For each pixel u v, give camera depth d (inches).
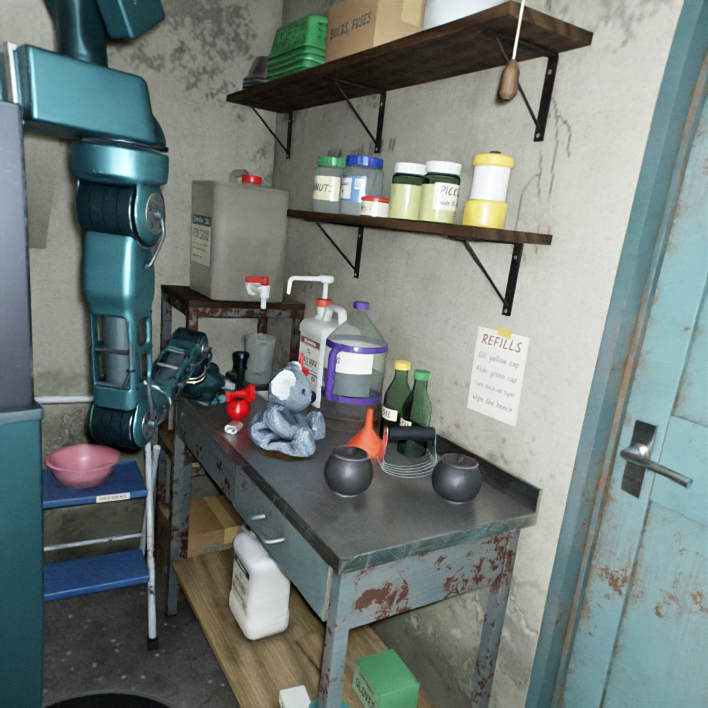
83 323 79.05
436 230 44.09
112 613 78.52
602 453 43.96
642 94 39.04
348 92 64.63
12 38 47.53
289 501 44.22
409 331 60.75
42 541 33.46
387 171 62.92
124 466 76.89
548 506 46.67
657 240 40.25
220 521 86.02
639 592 43.76
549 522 46.67
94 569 70.89
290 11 80.00
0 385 30.47
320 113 74.43
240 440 54.90
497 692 52.44
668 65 37.65
